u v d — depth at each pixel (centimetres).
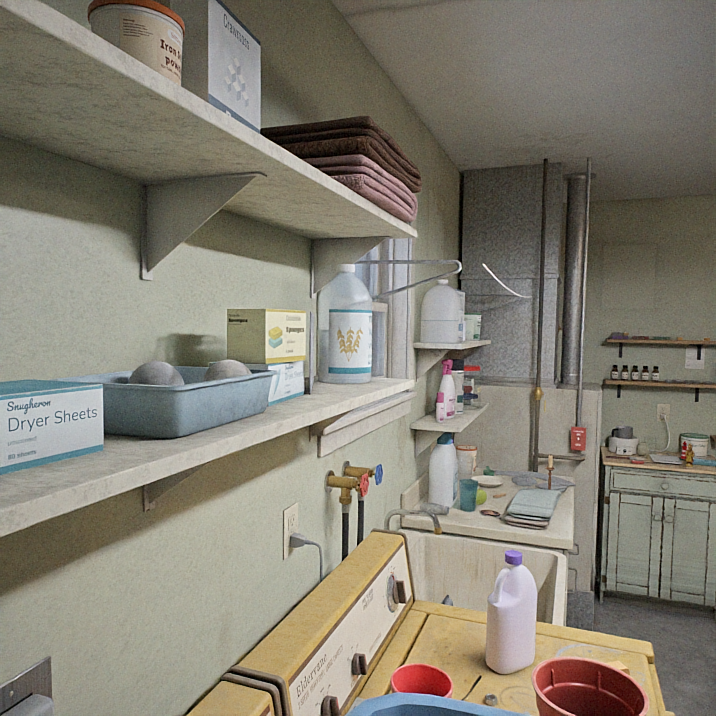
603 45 169.3
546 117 227.9
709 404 360.6
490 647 119.7
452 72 188.6
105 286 80.6
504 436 304.8
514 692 112.8
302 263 137.5
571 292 316.5
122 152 70.9
